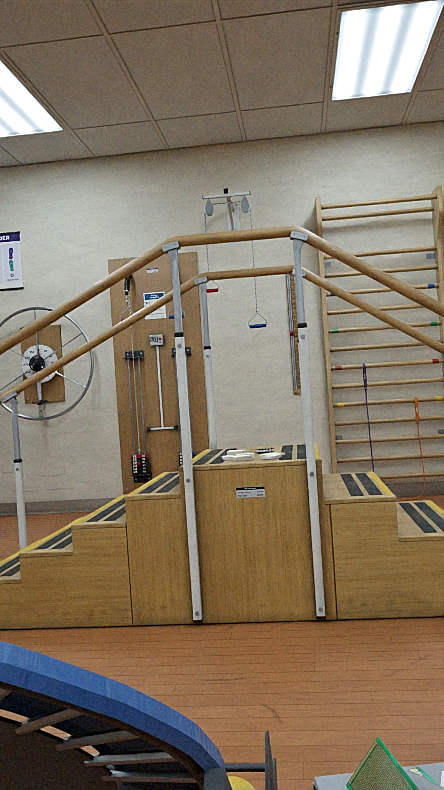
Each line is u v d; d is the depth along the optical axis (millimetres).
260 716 1894
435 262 5337
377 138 5407
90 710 622
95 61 4060
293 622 2645
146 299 5597
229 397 5553
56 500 5716
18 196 5725
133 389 5616
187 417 2650
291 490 2643
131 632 2652
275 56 4144
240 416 5545
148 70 4216
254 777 1595
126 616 2718
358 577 2619
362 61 4271
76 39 3791
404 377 5403
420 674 2097
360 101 4883
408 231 5388
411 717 1831
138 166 5613
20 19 3566
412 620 2579
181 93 4567
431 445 5386
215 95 4631
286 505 2646
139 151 5586
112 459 5662
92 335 5669
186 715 1929
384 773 1027
